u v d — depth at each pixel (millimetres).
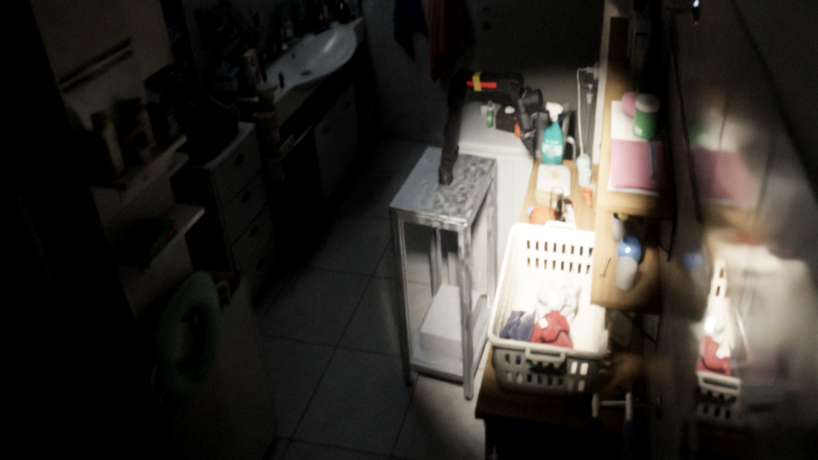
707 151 1060
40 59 1356
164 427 1855
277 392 2730
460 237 2360
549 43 3953
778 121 656
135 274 1666
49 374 1824
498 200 3008
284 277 3321
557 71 4034
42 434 1962
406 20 4082
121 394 1817
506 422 1692
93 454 1967
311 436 2563
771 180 662
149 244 1595
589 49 3966
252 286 3131
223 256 2931
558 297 1904
